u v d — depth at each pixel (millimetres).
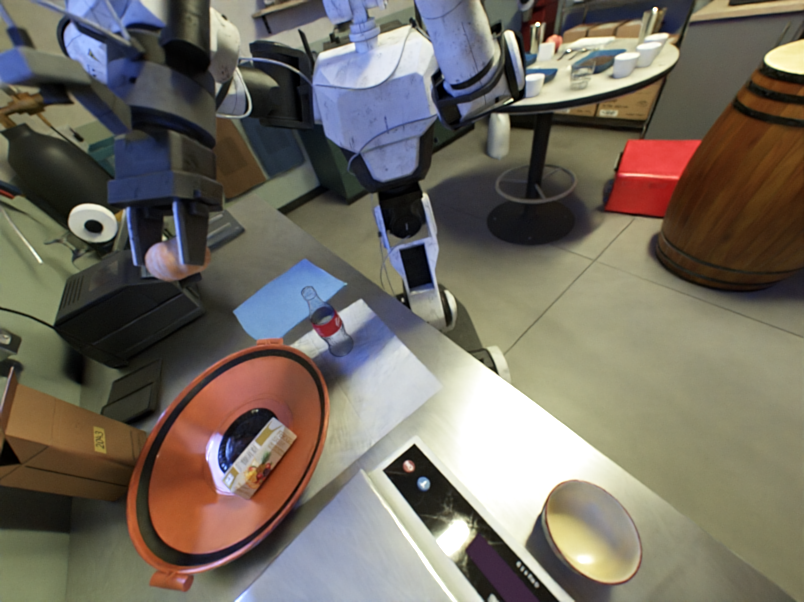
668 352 1300
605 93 1133
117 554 425
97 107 243
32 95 978
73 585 410
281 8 2100
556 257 1827
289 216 3006
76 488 427
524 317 1584
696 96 1964
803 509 902
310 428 454
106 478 449
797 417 1053
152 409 578
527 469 387
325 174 2847
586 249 1817
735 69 1780
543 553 331
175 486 447
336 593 283
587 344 1406
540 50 1573
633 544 285
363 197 2934
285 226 991
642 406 1182
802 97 940
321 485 427
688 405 1150
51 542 433
